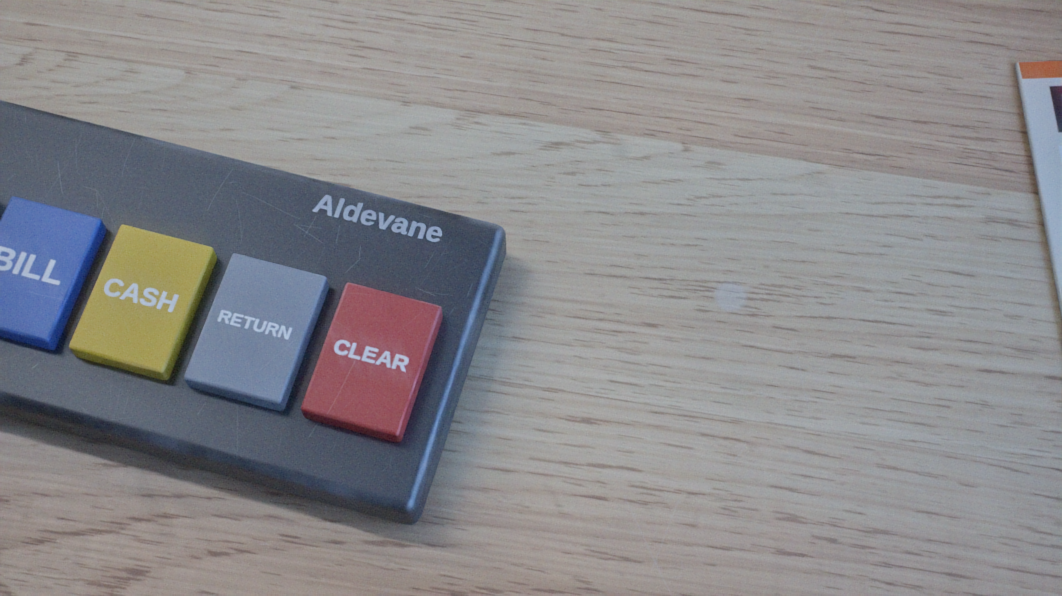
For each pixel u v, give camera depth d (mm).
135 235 499
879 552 486
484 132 545
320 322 495
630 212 532
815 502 492
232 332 486
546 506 492
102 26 562
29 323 487
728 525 490
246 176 515
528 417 504
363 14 564
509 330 516
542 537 488
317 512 491
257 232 507
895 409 504
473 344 500
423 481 476
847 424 503
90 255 500
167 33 561
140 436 481
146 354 483
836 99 550
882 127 545
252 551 487
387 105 549
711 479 495
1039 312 518
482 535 488
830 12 564
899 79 553
